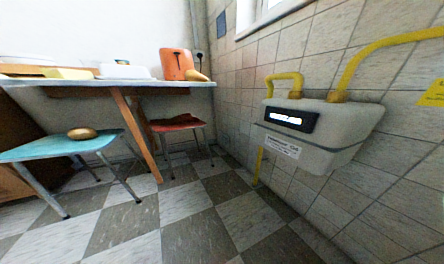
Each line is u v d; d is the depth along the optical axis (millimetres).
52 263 454
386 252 371
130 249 494
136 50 790
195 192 763
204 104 1155
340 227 469
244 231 557
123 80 445
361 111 227
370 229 389
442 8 211
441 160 252
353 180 391
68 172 896
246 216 622
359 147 327
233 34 670
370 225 386
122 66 447
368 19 279
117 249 494
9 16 563
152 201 702
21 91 678
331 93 286
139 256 474
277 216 623
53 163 770
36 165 674
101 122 893
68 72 407
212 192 764
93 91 783
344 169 403
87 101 809
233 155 1126
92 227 571
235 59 716
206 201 703
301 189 576
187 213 636
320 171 305
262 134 442
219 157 1146
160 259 466
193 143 1299
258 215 627
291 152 355
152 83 485
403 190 307
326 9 333
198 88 1063
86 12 643
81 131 535
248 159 915
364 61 301
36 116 746
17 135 633
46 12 596
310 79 413
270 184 771
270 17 451
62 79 384
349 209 425
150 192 762
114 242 516
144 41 785
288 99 372
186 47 891
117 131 669
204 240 524
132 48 778
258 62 579
